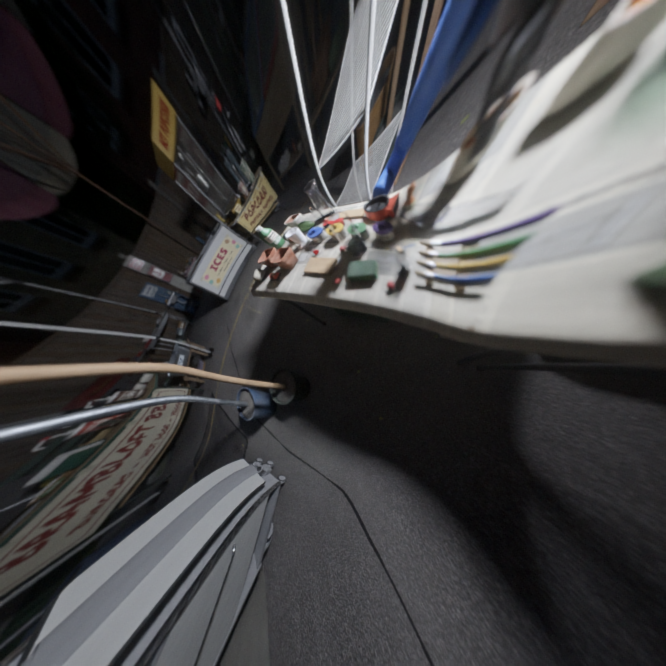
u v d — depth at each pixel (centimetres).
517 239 29.5
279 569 105.2
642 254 27.0
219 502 83.5
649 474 59.0
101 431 212.2
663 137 30.7
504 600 64.5
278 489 109.1
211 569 76.0
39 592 266.5
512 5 32.7
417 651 72.7
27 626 190.9
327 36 221.7
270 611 103.9
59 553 194.2
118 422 184.5
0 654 247.4
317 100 241.5
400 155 63.7
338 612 85.7
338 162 225.1
